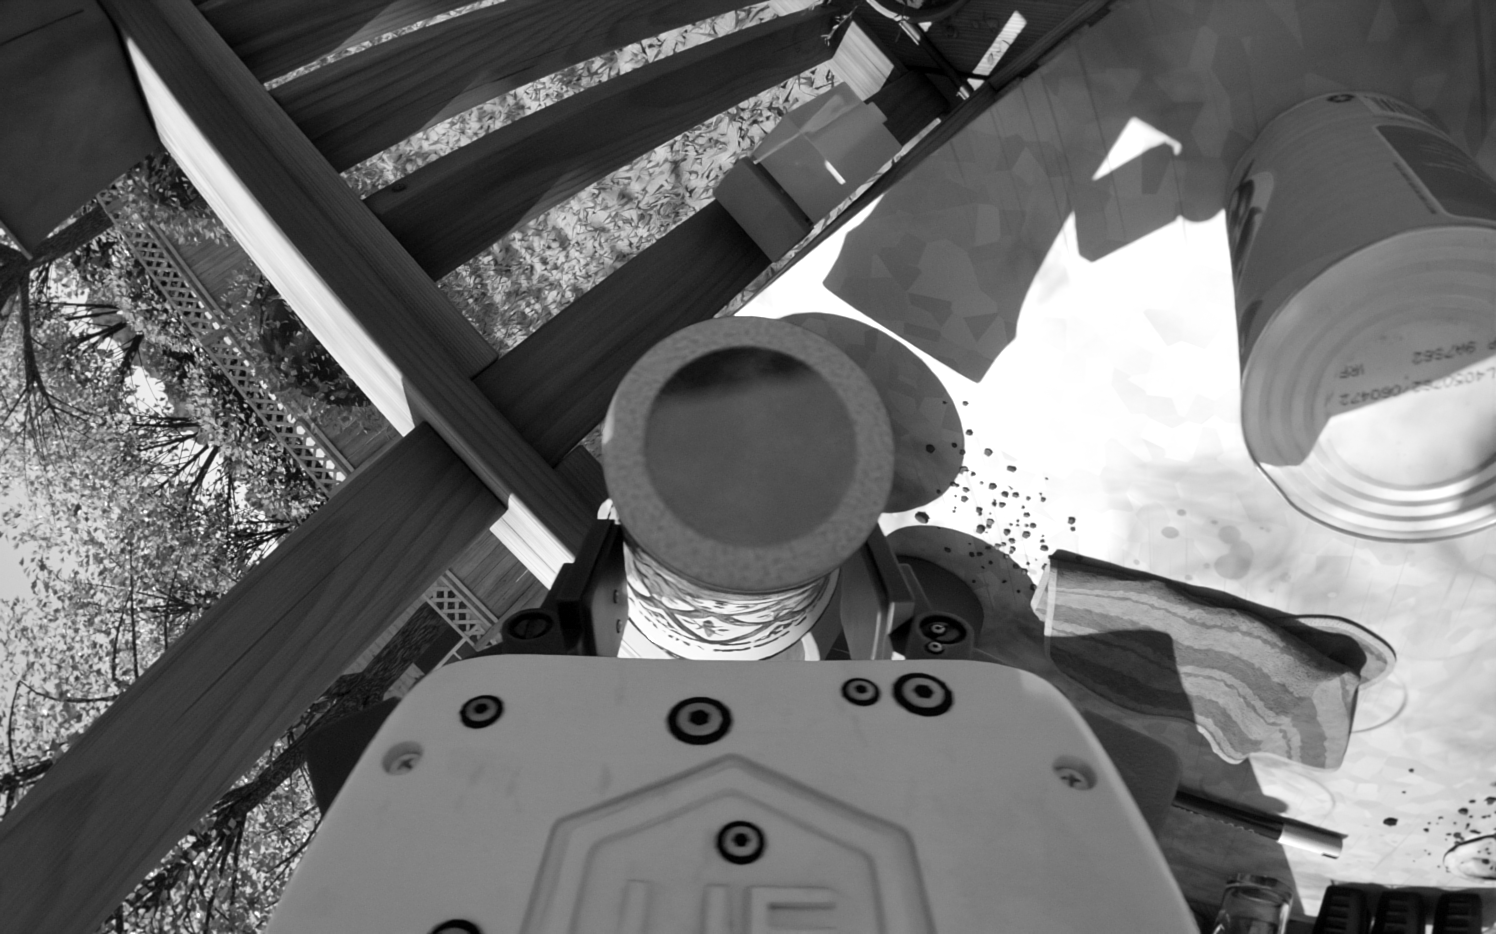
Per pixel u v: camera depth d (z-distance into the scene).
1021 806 0.053
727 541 0.107
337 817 0.057
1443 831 0.179
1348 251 0.069
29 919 0.200
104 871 0.233
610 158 0.600
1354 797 0.222
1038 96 0.163
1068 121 0.162
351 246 0.377
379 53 0.445
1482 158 0.079
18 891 0.202
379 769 0.064
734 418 0.117
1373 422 0.078
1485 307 0.053
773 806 0.057
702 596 0.120
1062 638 0.306
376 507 0.368
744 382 0.119
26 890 0.205
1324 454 0.090
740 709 0.071
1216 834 0.334
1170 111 0.139
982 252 0.214
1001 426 0.262
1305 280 0.077
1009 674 0.073
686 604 0.141
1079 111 0.158
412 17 0.547
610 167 0.608
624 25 0.655
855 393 0.116
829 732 0.066
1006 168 0.187
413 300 0.413
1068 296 0.201
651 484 0.111
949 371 0.262
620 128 0.586
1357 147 0.081
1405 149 0.071
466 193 0.473
